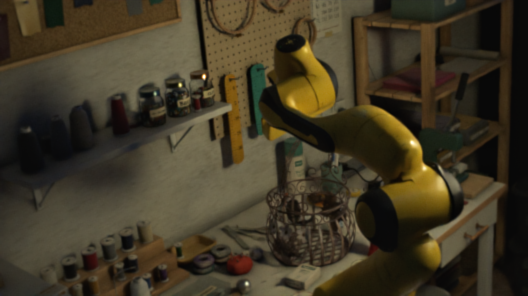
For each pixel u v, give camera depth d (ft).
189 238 7.755
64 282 6.623
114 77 6.888
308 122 5.041
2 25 5.913
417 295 9.482
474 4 9.621
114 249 6.920
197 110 7.104
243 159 8.145
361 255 7.300
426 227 4.575
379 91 9.493
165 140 7.493
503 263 11.619
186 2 7.374
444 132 8.403
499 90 10.683
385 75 10.272
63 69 6.466
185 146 7.712
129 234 7.006
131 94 7.070
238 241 7.748
